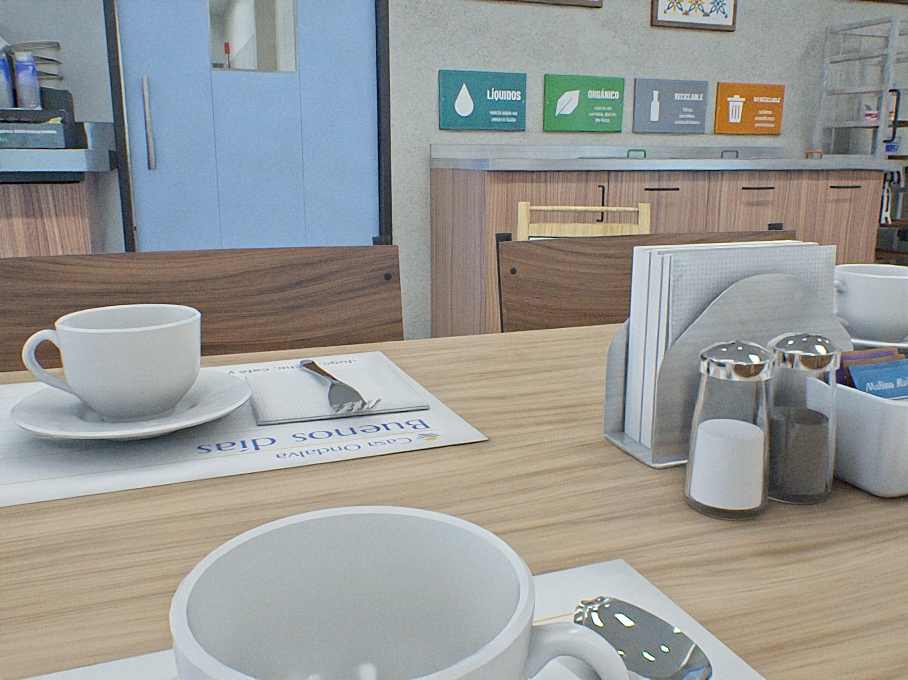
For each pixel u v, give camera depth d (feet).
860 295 2.323
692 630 0.991
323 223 11.006
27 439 1.650
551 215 9.712
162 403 1.643
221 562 0.678
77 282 2.722
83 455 1.564
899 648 0.959
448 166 10.472
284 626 0.745
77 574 1.122
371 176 11.106
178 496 1.381
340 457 1.556
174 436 1.671
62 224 8.162
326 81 10.629
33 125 7.895
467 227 9.999
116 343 1.544
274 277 2.957
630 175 9.982
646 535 1.244
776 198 10.851
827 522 1.290
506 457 1.565
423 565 0.759
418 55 10.807
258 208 10.660
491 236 9.492
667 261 1.487
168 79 9.955
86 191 8.237
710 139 12.716
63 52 9.331
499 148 11.417
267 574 0.726
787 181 10.857
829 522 1.290
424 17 10.730
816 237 11.238
